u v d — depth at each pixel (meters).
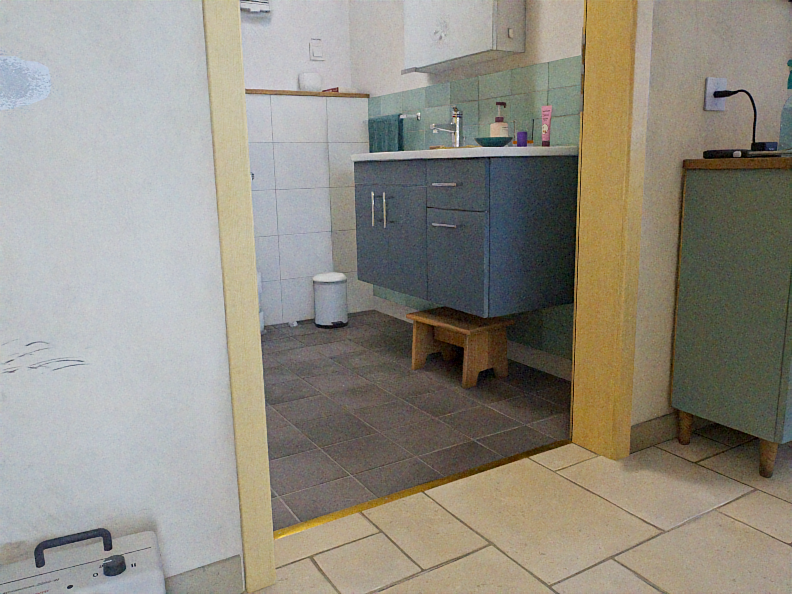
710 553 1.340
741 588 1.230
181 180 1.075
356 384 2.420
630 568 1.299
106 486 1.090
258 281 3.116
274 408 2.199
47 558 0.953
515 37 2.371
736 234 1.617
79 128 0.986
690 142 1.734
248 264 1.142
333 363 2.683
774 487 1.602
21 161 0.954
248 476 1.206
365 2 3.349
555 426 1.999
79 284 1.020
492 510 1.524
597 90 1.657
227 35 1.063
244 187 1.117
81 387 1.045
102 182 1.014
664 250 1.749
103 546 0.981
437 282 2.339
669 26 1.622
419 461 1.783
